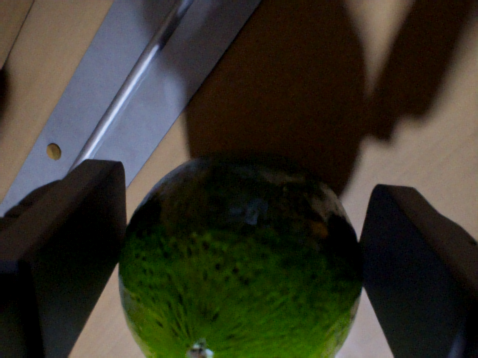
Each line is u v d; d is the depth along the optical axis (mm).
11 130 129
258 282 58
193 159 78
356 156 102
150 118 113
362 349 117
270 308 58
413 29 91
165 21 103
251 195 64
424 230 59
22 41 118
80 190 63
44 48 117
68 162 125
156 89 110
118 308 138
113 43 110
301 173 73
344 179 105
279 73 101
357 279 69
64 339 57
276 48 100
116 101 113
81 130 121
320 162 105
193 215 63
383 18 92
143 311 64
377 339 115
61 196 60
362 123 100
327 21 95
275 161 74
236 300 58
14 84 123
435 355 51
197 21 102
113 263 78
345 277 66
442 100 93
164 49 107
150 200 72
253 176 68
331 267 64
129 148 118
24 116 126
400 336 62
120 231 81
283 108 104
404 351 60
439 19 89
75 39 114
